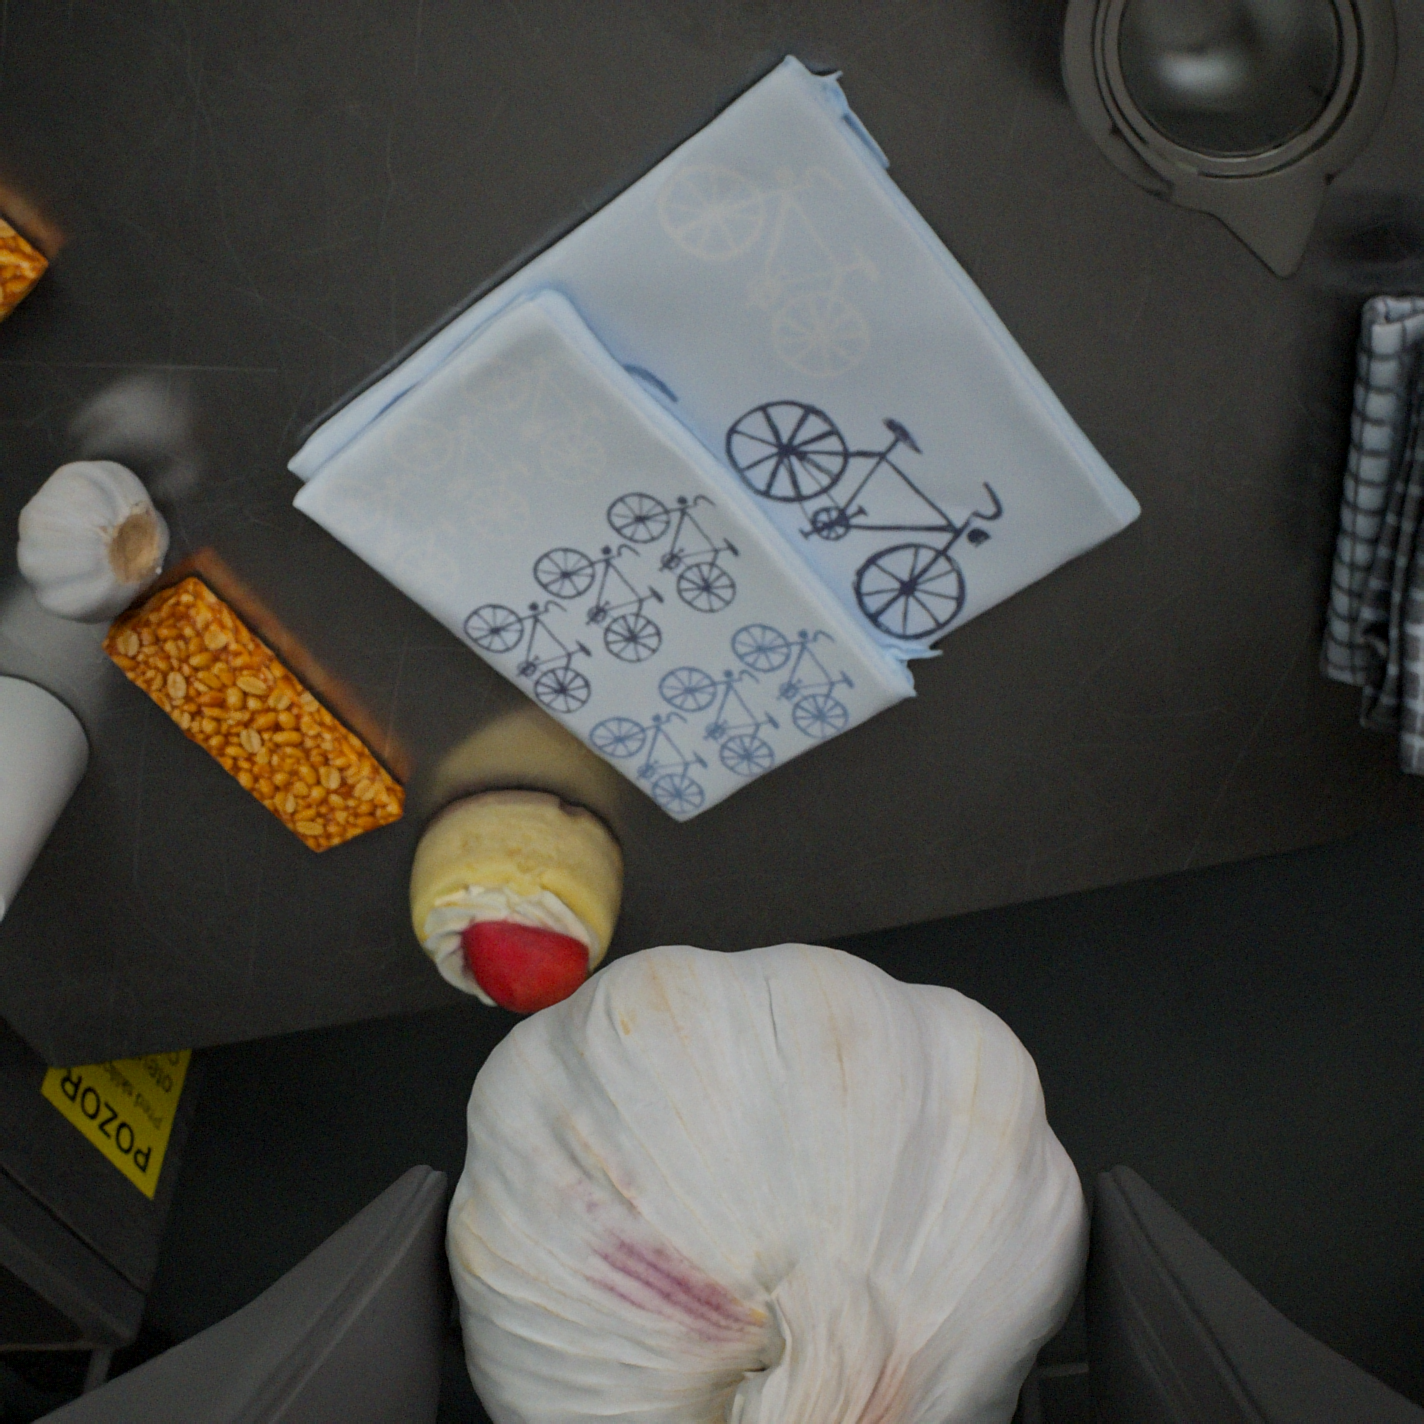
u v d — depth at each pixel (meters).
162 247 0.381
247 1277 2.760
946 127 0.326
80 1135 0.815
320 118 0.348
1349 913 1.663
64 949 0.630
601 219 0.352
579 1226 0.098
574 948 0.502
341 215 0.369
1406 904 1.635
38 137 0.358
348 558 0.457
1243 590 0.414
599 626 0.447
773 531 0.413
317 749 0.501
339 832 0.532
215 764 0.533
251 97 0.345
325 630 0.480
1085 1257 0.100
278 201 0.368
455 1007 2.026
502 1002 0.514
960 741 0.480
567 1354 0.097
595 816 0.528
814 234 0.344
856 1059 0.095
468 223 0.367
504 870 0.503
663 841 0.535
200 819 0.557
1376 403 0.335
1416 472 0.326
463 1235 0.106
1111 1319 0.095
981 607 0.428
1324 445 0.371
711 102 0.332
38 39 0.336
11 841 0.482
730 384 0.385
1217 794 0.479
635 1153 0.096
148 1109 0.884
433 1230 0.112
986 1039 0.102
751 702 0.459
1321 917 1.676
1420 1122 1.981
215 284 0.389
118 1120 0.852
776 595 0.426
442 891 0.514
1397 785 0.461
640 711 0.470
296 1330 0.088
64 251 0.385
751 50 0.320
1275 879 1.639
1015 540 0.407
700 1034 0.099
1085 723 0.465
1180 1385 0.078
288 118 0.349
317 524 0.449
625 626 0.446
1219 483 0.388
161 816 0.558
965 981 1.856
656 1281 0.094
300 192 0.365
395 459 0.408
